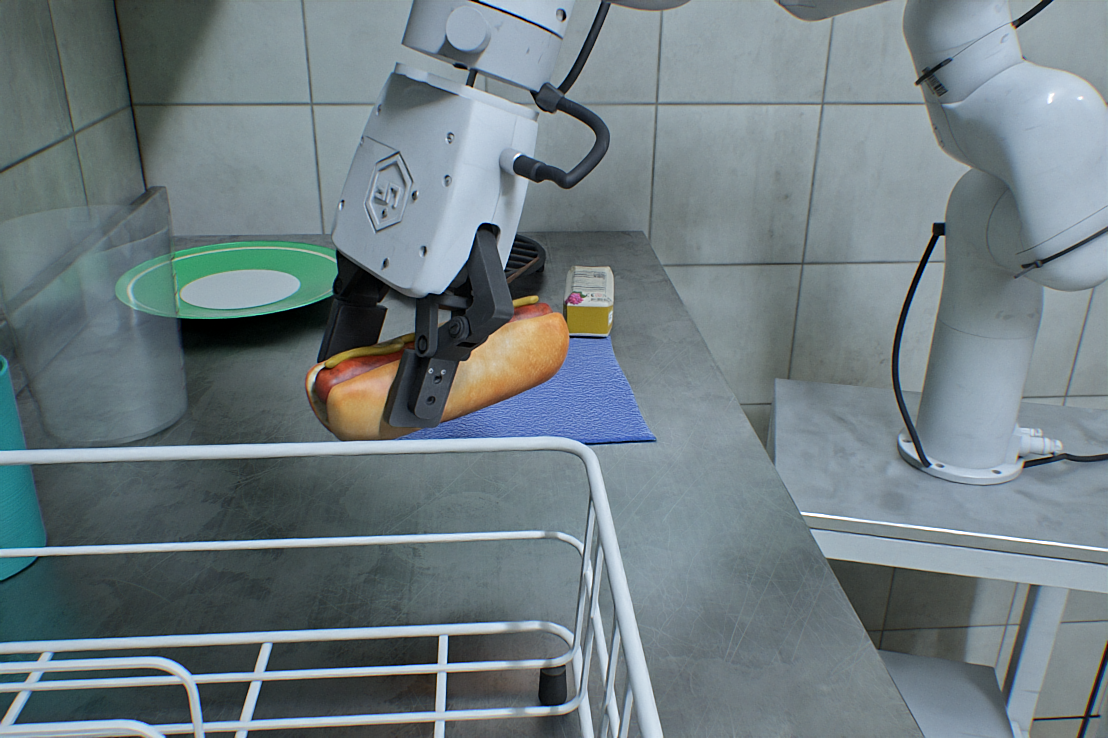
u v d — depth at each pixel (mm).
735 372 1282
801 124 1150
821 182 1182
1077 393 1337
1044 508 935
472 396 515
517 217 471
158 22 1050
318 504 611
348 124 1110
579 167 426
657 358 826
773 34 1105
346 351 512
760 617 515
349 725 442
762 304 1244
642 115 1132
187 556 559
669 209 1182
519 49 447
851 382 1302
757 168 1169
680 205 1181
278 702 455
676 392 766
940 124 855
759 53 1112
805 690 466
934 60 819
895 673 1231
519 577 545
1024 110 764
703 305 1238
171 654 484
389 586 536
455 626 469
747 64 1117
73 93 928
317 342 849
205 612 514
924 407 1003
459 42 427
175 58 1066
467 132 441
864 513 924
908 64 1131
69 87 919
